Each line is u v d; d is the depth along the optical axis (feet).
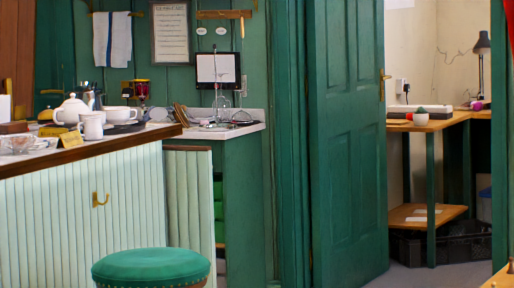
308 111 20.142
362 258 20.616
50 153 12.048
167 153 14.464
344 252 19.897
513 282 10.674
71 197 12.700
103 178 13.242
